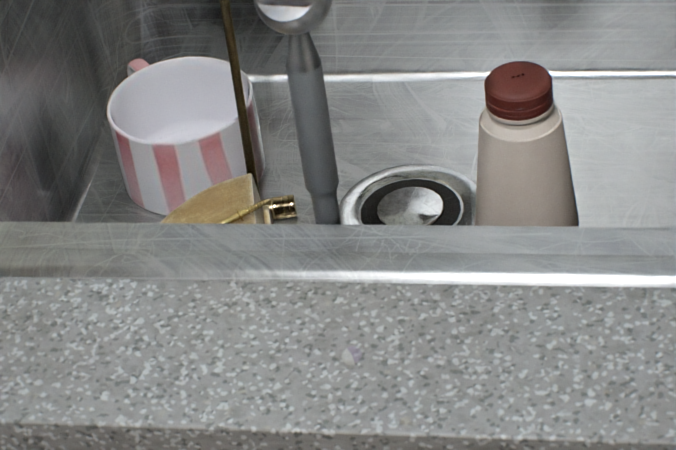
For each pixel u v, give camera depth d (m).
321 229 0.801
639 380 0.707
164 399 0.732
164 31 1.198
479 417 0.702
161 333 0.764
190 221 1.011
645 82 1.150
